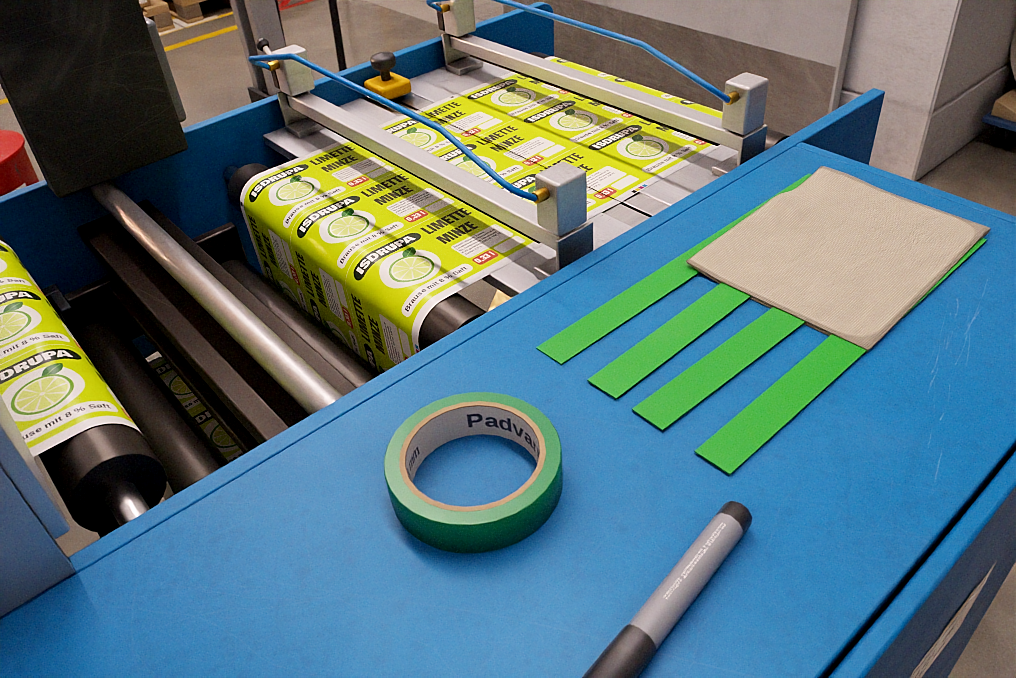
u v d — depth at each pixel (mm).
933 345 523
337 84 974
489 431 487
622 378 516
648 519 432
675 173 796
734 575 402
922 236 614
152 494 508
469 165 838
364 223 761
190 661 385
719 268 598
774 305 561
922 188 676
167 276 753
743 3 2716
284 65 871
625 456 468
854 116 810
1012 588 1484
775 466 454
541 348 547
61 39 709
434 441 479
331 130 871
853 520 422
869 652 368
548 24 1157
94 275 878
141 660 387
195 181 908
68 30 710
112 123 772
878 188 672
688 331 548
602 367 529
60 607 413
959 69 2469
